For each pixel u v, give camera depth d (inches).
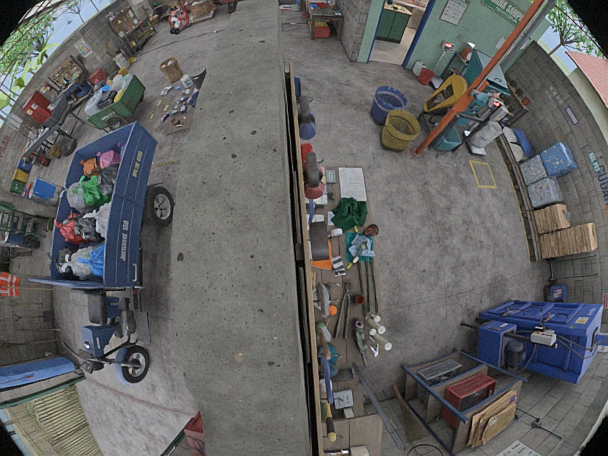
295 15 139.49
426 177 96.07
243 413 6.93
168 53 130.28
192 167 9.08
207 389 7.08
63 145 112.42
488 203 93.34
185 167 9.08
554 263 79.52
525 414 26.51
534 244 82.36
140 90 97.18
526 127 89.24
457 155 99.84
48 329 66.08
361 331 50.15
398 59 120.45
